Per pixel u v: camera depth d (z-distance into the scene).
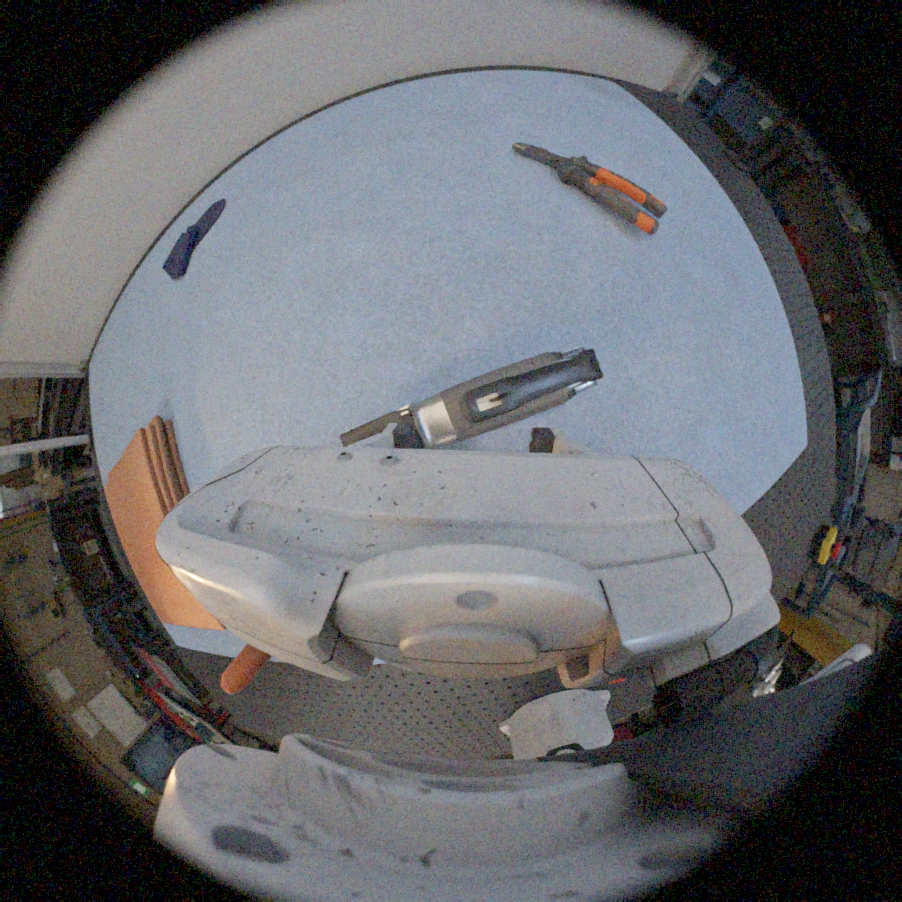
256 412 0.225
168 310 0.216
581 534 0.059
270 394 0.221
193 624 0.229
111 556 1.601
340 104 0.152
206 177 0.169
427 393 0.213
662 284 0.180
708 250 0.162
